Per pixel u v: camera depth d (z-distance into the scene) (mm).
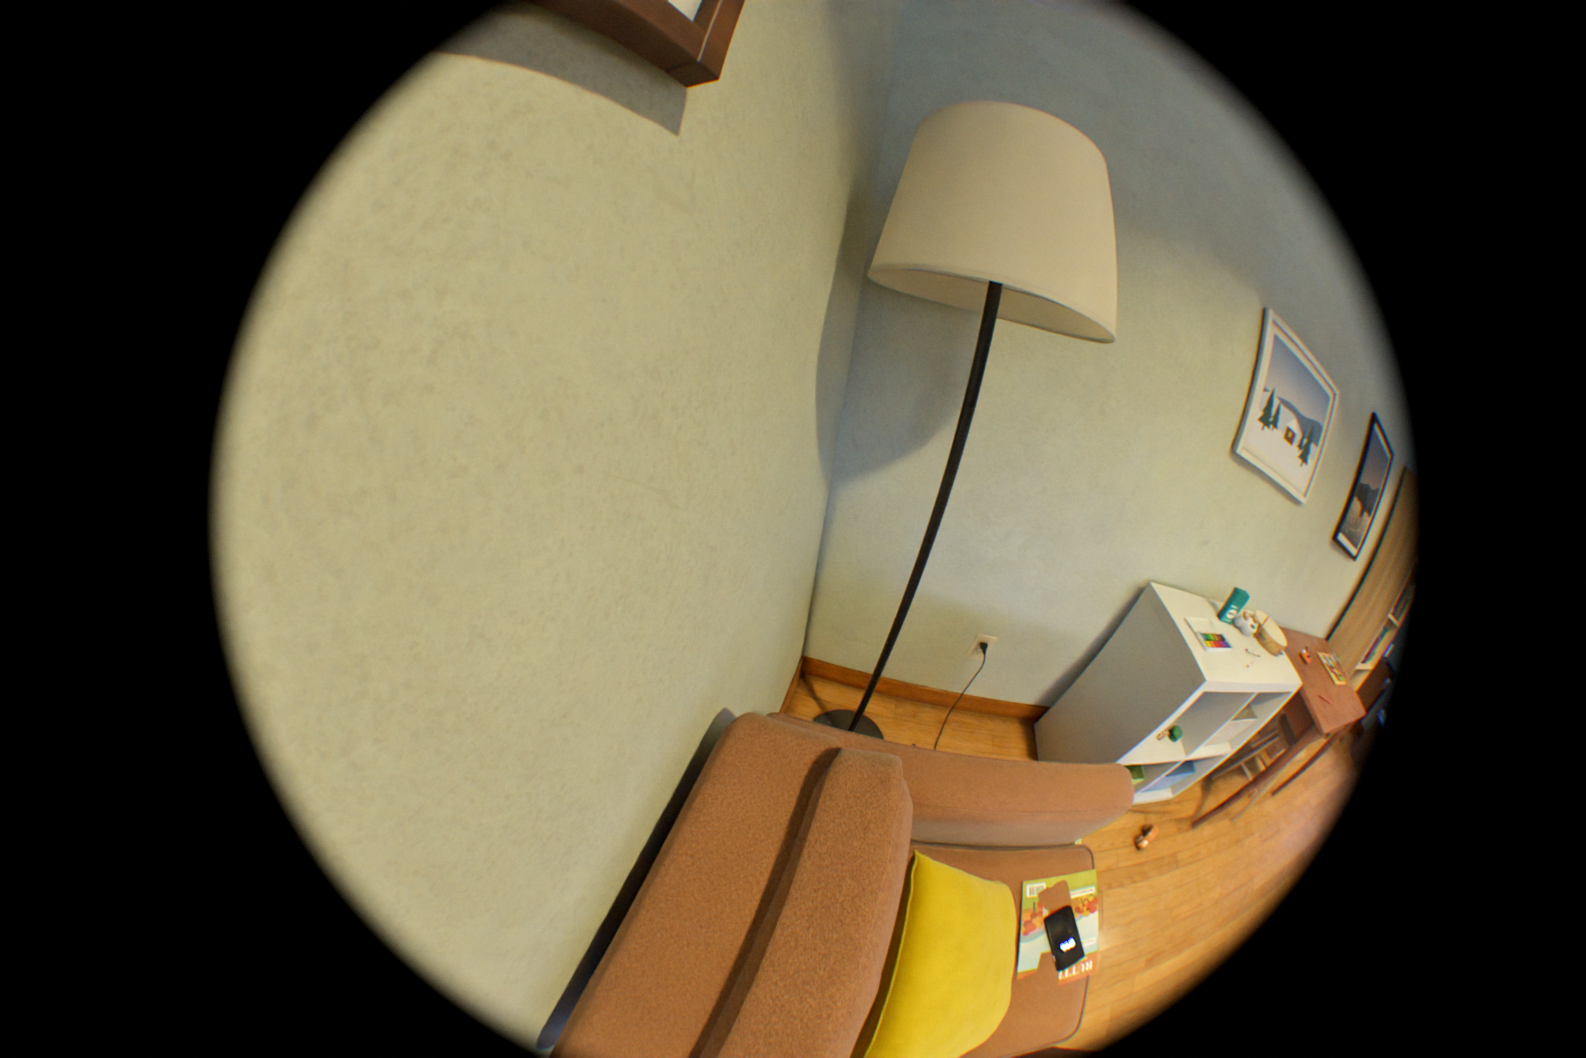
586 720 177
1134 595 831
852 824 248
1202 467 603
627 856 226
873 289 693
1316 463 357
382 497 56
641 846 256
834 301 514
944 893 258
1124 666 769
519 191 62
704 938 156
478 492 96
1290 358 313
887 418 827
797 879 204
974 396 509
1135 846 589
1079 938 224
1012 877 403
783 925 163
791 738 362
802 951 140
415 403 62
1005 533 875
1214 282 378
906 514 929
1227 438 536
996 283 417
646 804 265
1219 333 434
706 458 273
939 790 470
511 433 105
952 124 242
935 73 358
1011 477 805
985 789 465
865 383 801
